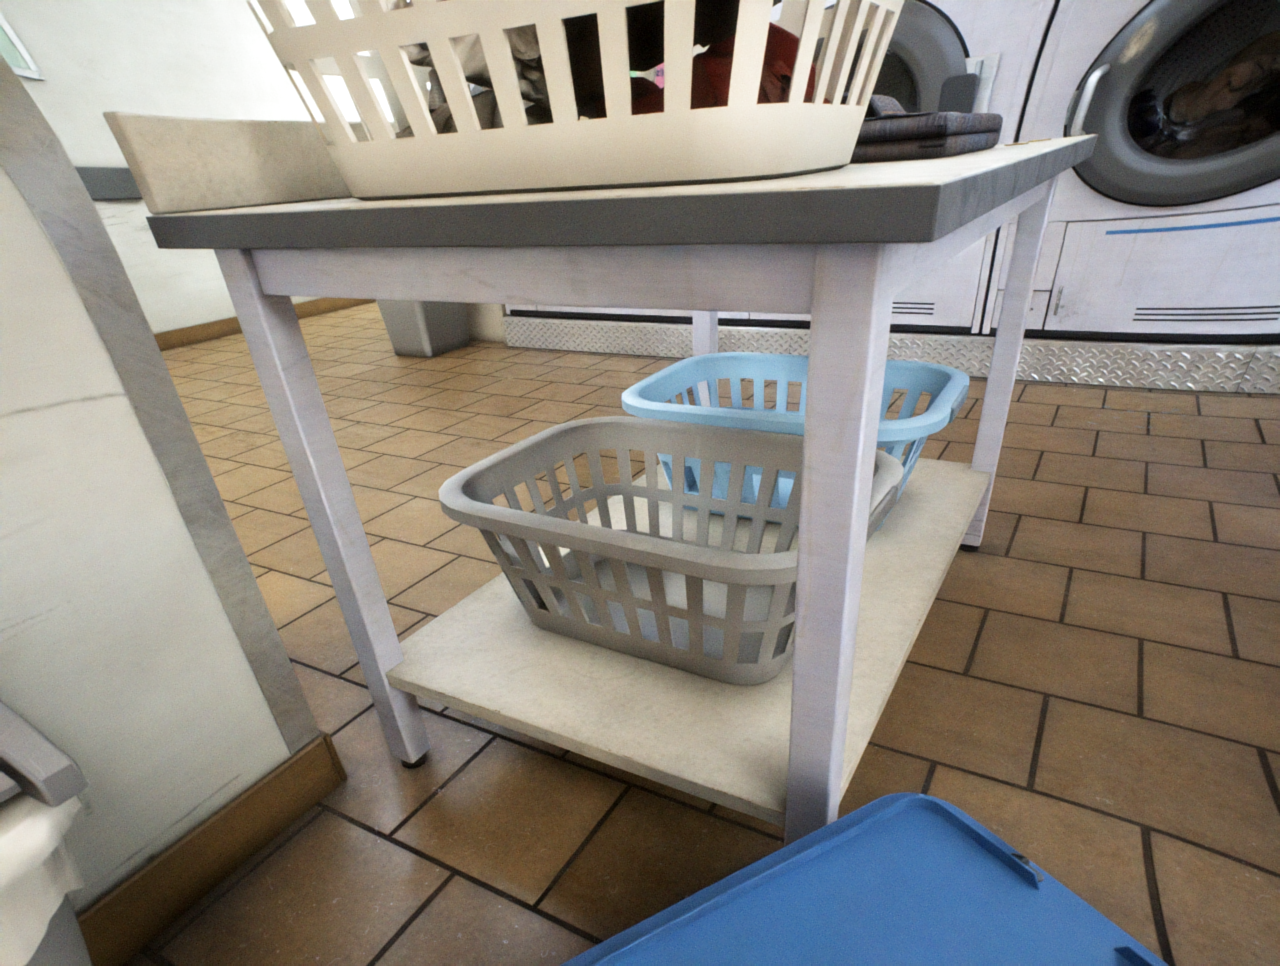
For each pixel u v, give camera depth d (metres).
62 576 0.661
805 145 0.511
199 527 0.755
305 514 1.796
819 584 0.532
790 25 0.636
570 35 0.485
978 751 0.975
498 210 0.471
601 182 0.523
